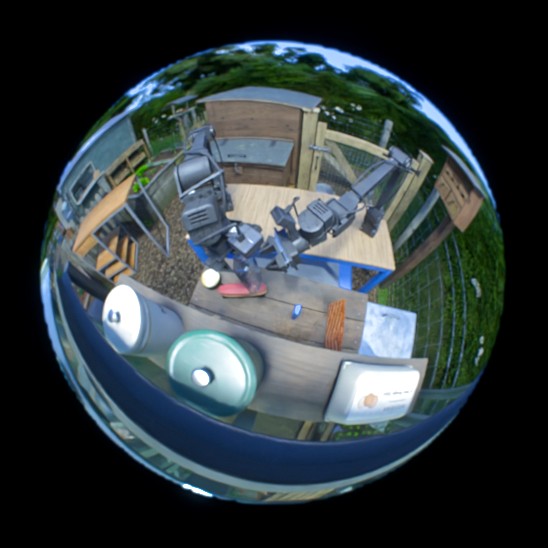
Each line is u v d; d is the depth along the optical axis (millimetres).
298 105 809
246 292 708
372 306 917
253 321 724
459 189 357
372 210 744
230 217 960
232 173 1298
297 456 68
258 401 236
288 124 1008
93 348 91
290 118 950
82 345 77
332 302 750
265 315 734
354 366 213
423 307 1390
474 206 276
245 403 132
